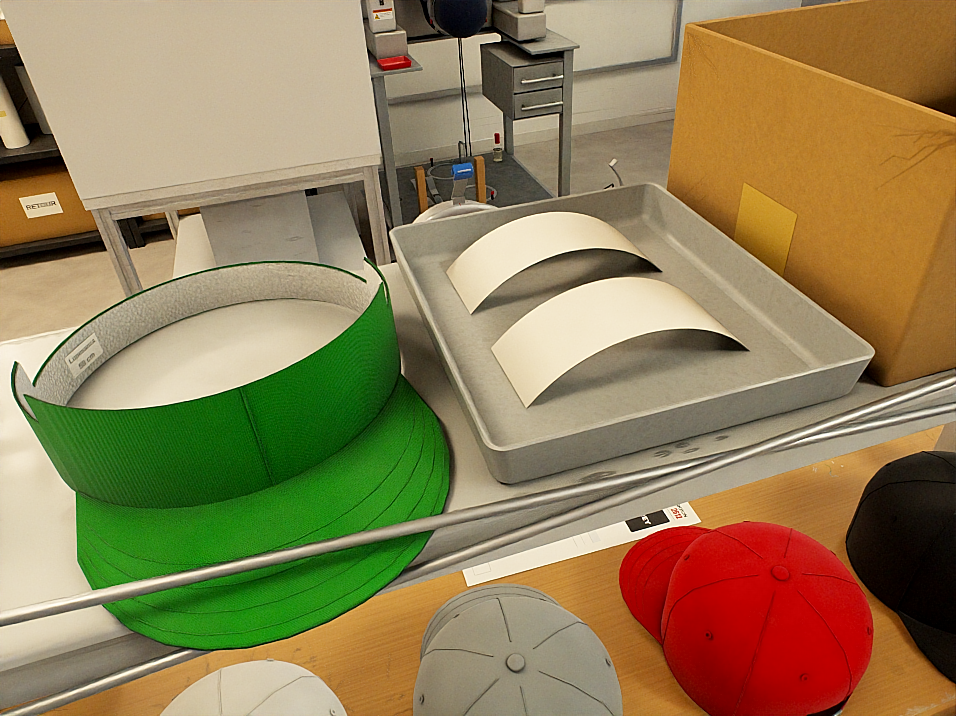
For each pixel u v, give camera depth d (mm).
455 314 438
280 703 588
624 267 473
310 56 1917
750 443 340
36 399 292
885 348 358
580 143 4251
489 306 443
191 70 1855
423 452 336
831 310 389
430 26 2862
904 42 514
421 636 763
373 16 2527
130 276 2137
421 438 343
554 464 321
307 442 321
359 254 2774
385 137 2664
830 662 610
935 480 740
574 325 376
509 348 394
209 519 309
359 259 2741
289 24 1859
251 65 1889
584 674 599
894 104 321
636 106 4389
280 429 308
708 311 426
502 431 351
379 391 354
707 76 447
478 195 3048
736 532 707
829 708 679
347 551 296
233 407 291
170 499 312
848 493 890
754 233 437
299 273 452
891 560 735
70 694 278
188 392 394
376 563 292
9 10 1676
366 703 707
